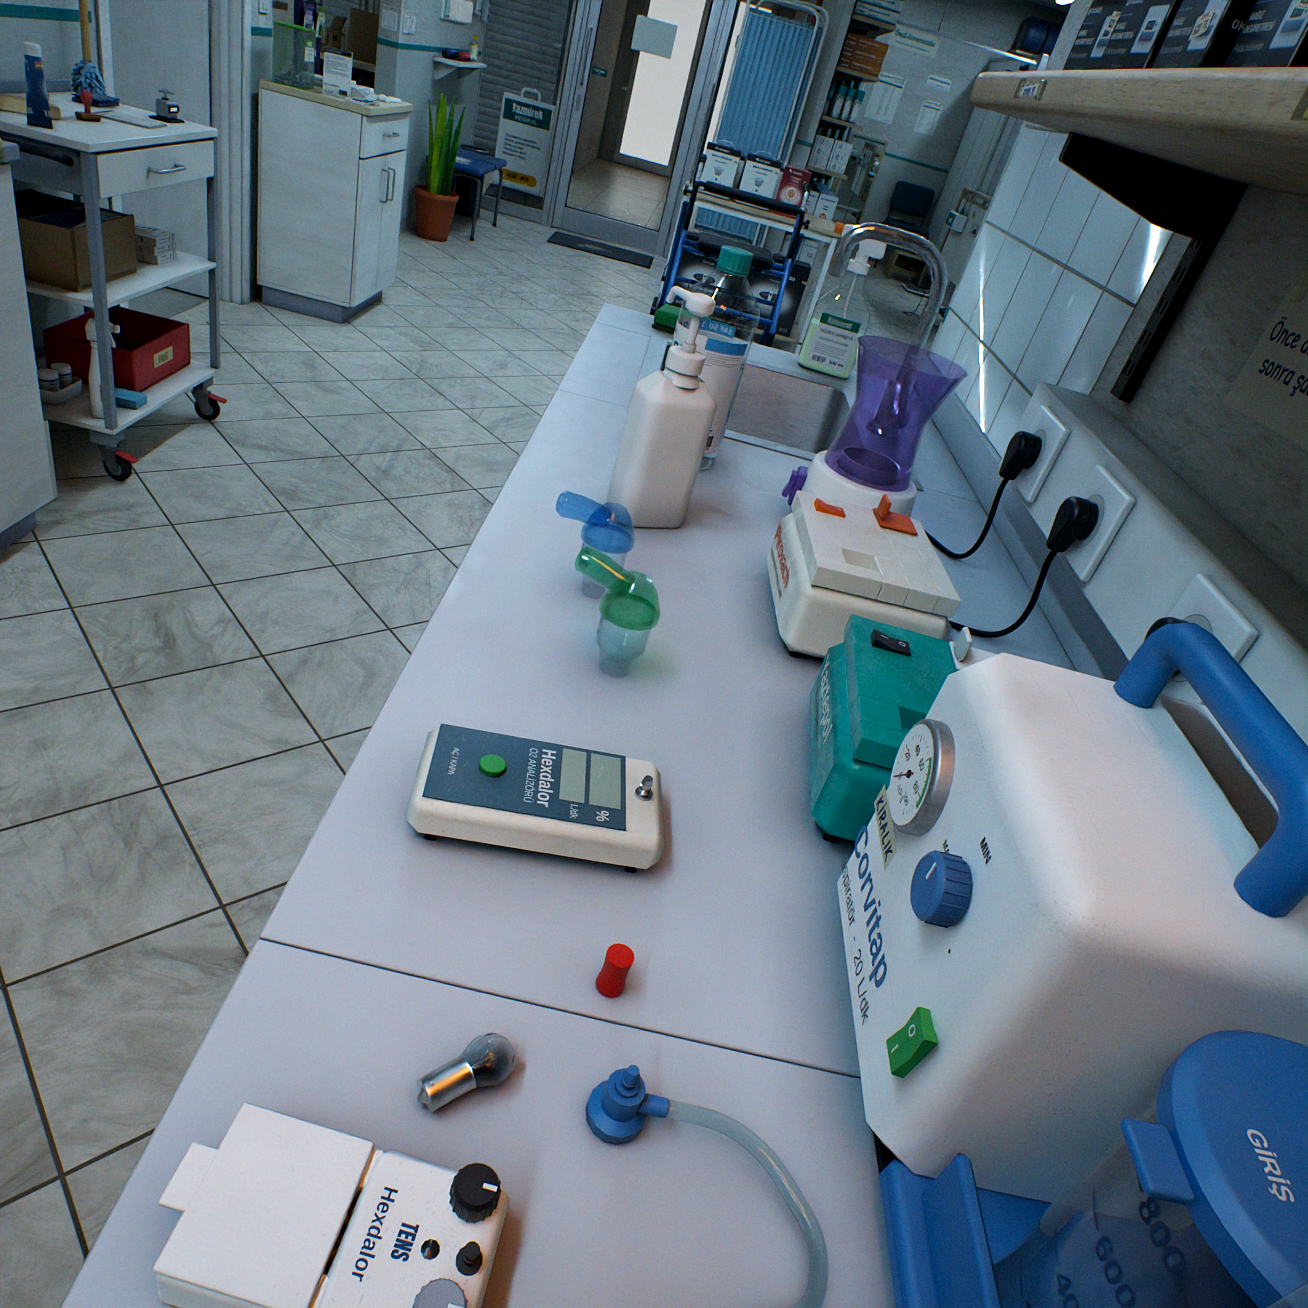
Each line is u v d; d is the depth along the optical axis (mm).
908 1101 392
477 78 6574
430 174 5631
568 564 828
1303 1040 325
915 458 1339
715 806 605
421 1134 387
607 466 1036
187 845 1572
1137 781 373
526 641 711
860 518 836
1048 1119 367
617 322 1577
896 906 443
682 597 827
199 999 1351
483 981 456
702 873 553
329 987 433
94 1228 1083
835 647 682
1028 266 1302
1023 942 332
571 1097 417
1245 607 603
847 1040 478
